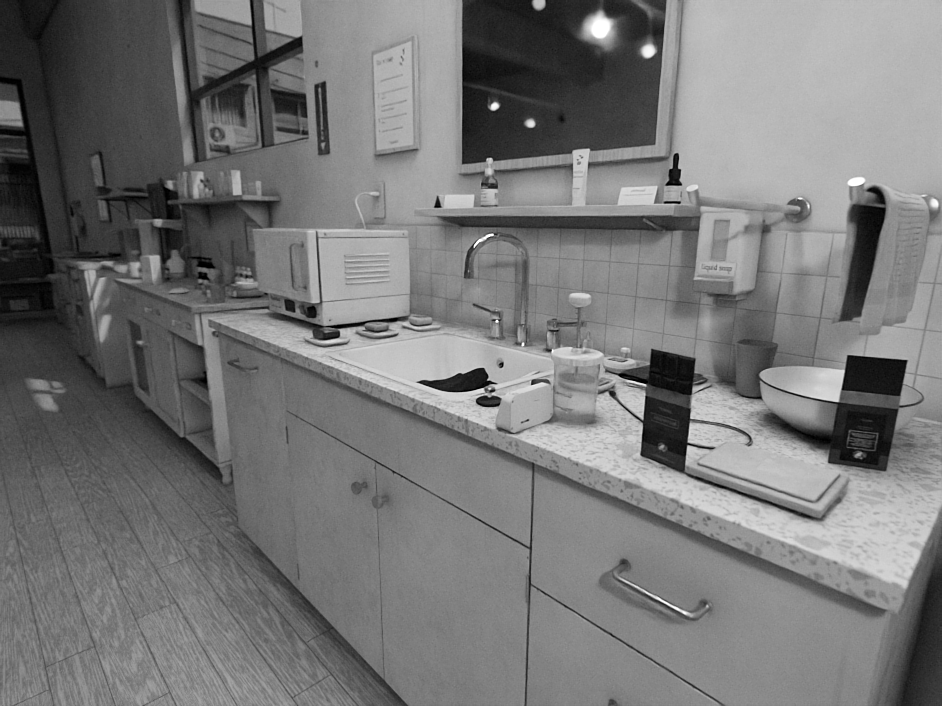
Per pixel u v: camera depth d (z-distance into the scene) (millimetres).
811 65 924
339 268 1541
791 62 944
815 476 631
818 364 980
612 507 711
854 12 871
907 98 841
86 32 4593
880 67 858
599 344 1317
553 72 1275
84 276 3563
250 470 1723
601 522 728
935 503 615
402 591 1145
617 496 675
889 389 674
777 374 915
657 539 669
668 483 654
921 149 838
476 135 1486
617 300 1261
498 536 888
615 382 1037
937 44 807
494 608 926
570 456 726
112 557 1875
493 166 1459
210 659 1445
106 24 4100
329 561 1392
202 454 2715
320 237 1487
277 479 1565
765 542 550
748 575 592
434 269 1727
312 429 1340
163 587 1726
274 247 1617
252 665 1427
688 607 652
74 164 5938
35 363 4374
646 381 1029
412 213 1777
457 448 930
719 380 1103
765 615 585
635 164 1185
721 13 1012
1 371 4130
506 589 895
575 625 794
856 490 643
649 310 1206
